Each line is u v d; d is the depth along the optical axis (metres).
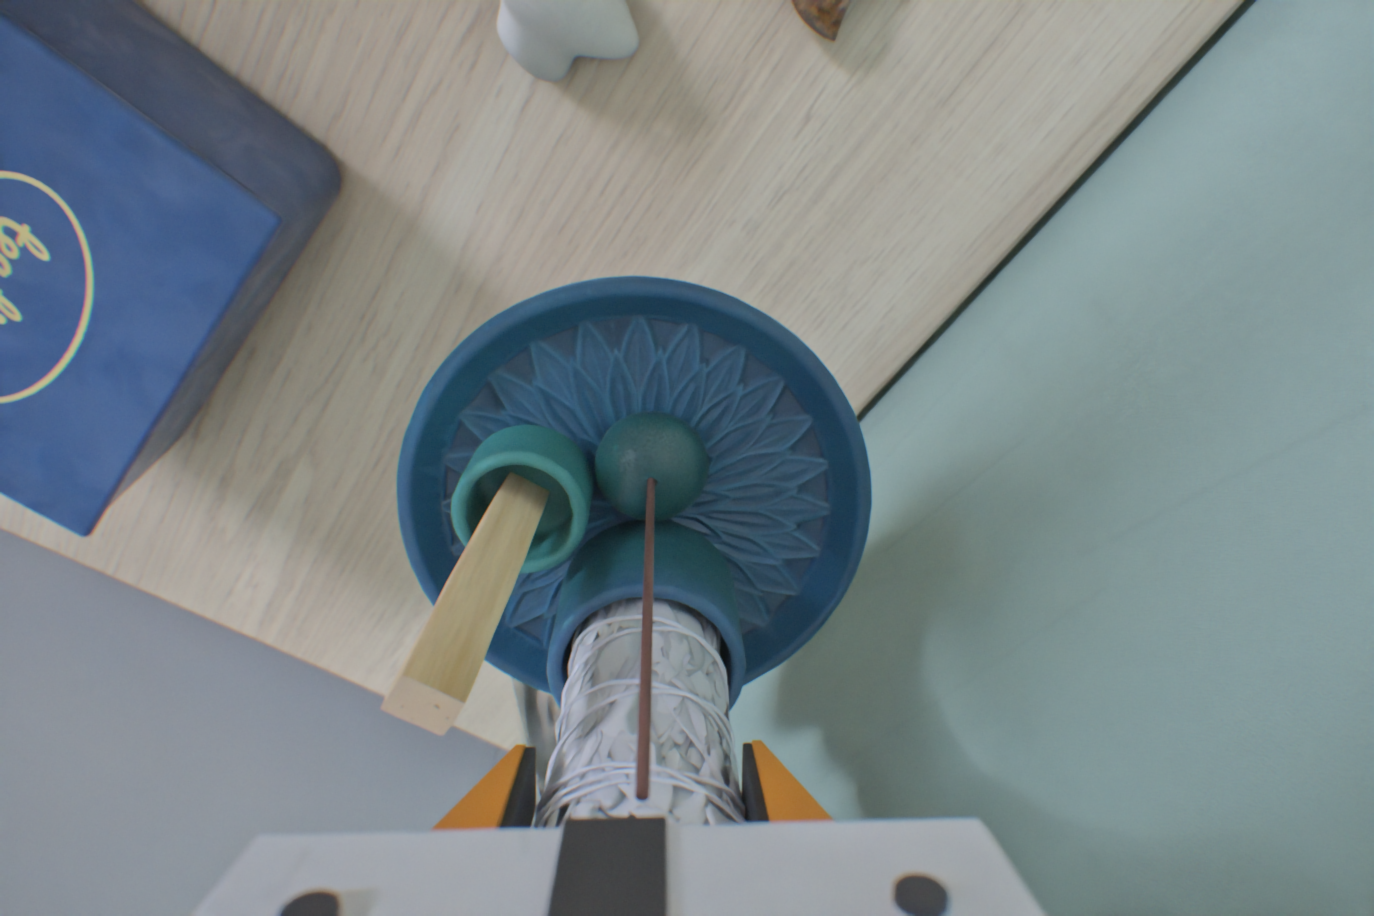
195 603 0.505
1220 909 0.170
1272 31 0.301
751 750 0.175
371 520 0.466
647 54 0.332
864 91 0.337
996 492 0.301
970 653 0.270
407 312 0.397
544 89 0.341
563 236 0.374
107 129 0.279
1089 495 0.261
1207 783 0.185
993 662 0.259
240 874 0.097
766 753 0.172
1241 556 0.206
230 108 0.321
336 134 0.353
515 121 0.348
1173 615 0.214
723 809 0.164
